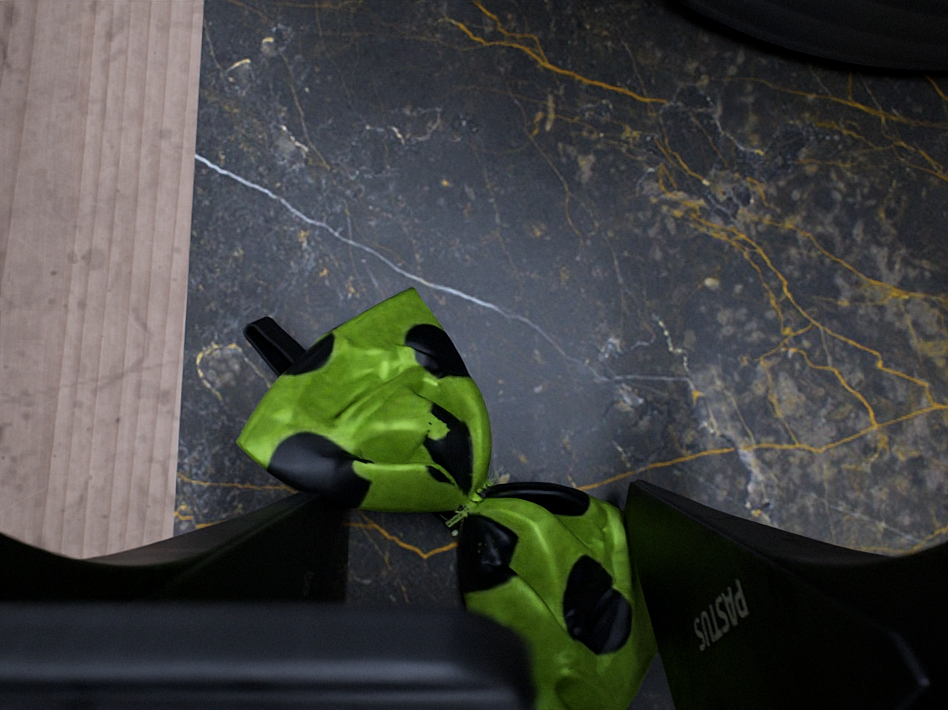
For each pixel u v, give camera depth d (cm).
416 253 17.2
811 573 7.2
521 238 17.3
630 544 14.7
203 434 16.9
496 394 17.0
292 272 17.2
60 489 16.9
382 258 17.2
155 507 16.9
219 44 17.7
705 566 10.0
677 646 11.5
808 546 8.5
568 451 16.8
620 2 17.7
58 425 17.1
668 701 16.4
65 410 17.1
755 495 16.7
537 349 17.0
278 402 13.6
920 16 13.8
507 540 13.7
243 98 17.6
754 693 8.5
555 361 17.0
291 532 11.4
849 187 17.3
